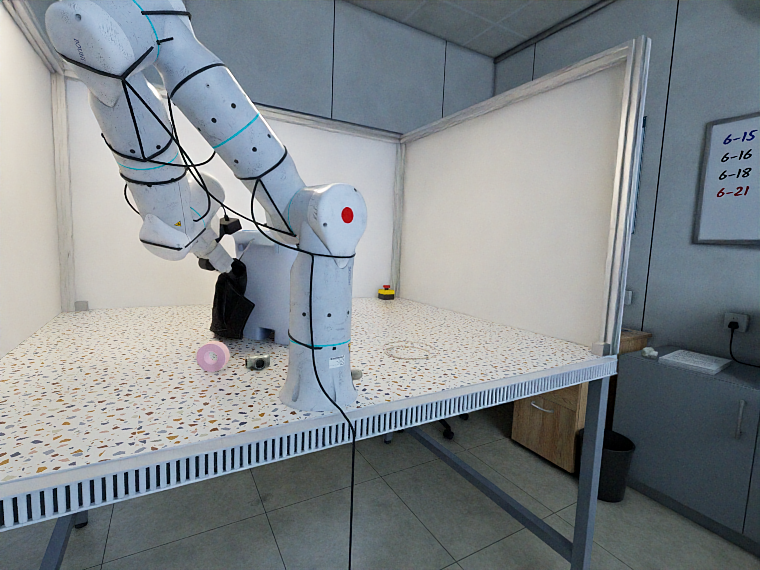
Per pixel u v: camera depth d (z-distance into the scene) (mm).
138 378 825
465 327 1478
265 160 660
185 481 551
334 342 714
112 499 507
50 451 540
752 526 1534
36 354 958
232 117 611
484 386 866
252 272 1147
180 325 1328
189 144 1663
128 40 502
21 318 1054
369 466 2079
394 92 2880
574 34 2692
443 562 1467
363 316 1619
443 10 2673
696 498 1696
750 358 1903
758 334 1876
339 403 717
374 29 2746
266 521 1644
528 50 3034
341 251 692
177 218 755
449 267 1857
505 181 1547
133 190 694
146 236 771
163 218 742
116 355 975
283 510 1715
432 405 777
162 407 691
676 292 2176
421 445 2318
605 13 2501
